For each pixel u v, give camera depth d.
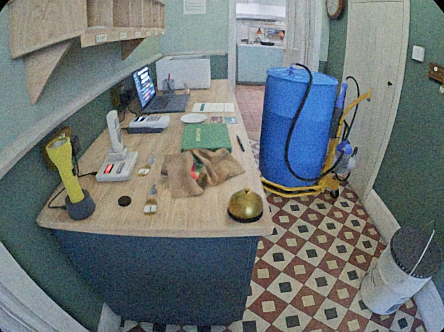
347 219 1.559
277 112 1.483
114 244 0.581
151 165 0.745
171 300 0.768
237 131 0.966
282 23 4.422
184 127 0.941
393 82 1.197
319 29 1.951
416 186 1.076
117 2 0.561
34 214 0.509
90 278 0.698
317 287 1.120
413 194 1.101
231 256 0.614
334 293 1.072
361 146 1.698
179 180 0.638
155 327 0.934
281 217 1.609
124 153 0.739
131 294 0.750
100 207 0.569
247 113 3.369
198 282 0.690
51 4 0.312
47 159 0.571
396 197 1.273
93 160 0.774
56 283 0.554
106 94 1.009
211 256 0.611
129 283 0.701
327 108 1.398
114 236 0.563
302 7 2.028
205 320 0.893
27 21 0.319
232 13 1.888
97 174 0.661
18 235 0.427
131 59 1.308
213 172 0.673
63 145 0.435
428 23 0.728
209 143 0.820
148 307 0.815
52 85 0.578
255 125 2.987
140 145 0.865
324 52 2.106
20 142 0.442
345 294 1.055
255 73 4.833
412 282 0.711
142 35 0.756
